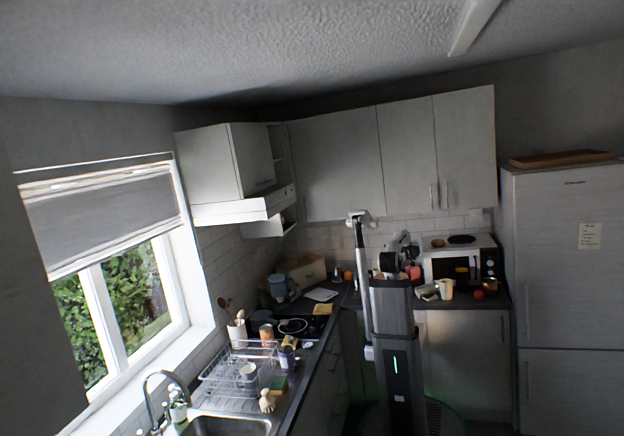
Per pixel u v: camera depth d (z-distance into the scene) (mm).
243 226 2484
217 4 706
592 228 1895
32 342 851
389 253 1830
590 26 1600
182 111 2013
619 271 1912
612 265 1914
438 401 2375
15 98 1184
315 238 3052
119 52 904
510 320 2208
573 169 1855
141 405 1569
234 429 1603
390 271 1828
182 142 1909
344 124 2428
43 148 1259
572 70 2274
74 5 614
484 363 2321
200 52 1020
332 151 2497
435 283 2339
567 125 2355
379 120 2358
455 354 2361
